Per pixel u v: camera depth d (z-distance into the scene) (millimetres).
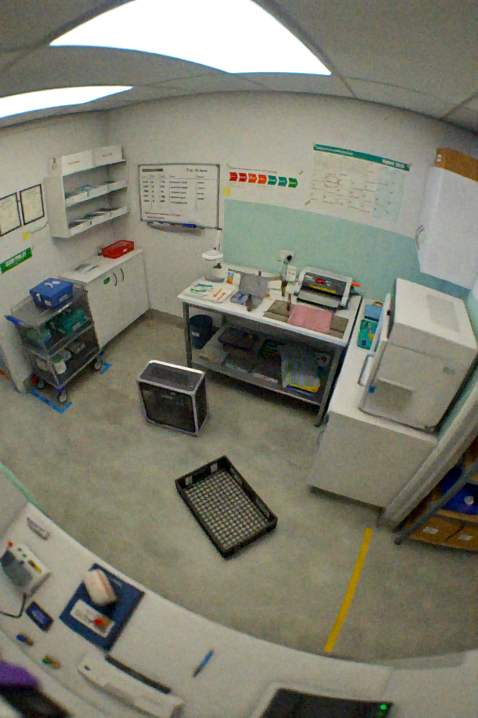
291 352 2908
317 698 481
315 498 2127
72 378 2901
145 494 2073
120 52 671
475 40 252
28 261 2306
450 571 1578
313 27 504
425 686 398
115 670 567
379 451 1639
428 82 752
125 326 3350
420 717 283
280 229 2522
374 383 1456
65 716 128
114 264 2865
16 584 756
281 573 1694
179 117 2180
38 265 2433
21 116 1300
